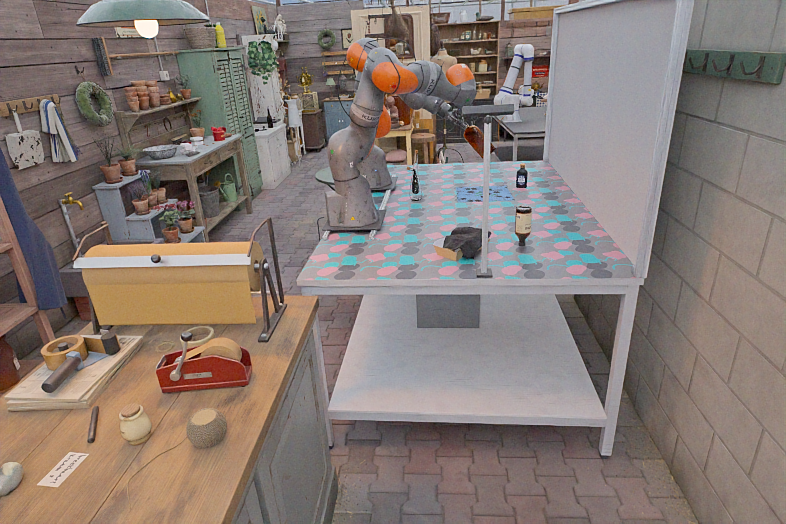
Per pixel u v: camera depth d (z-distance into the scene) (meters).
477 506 1.994
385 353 2.594
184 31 5.319
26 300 2.741
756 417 1.530
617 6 2.071
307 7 8.536
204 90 5.251
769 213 1.451
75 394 1.241
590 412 2.115
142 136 4.502
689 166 1.886
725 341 1.680
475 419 2.160
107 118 3.821
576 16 2.718
